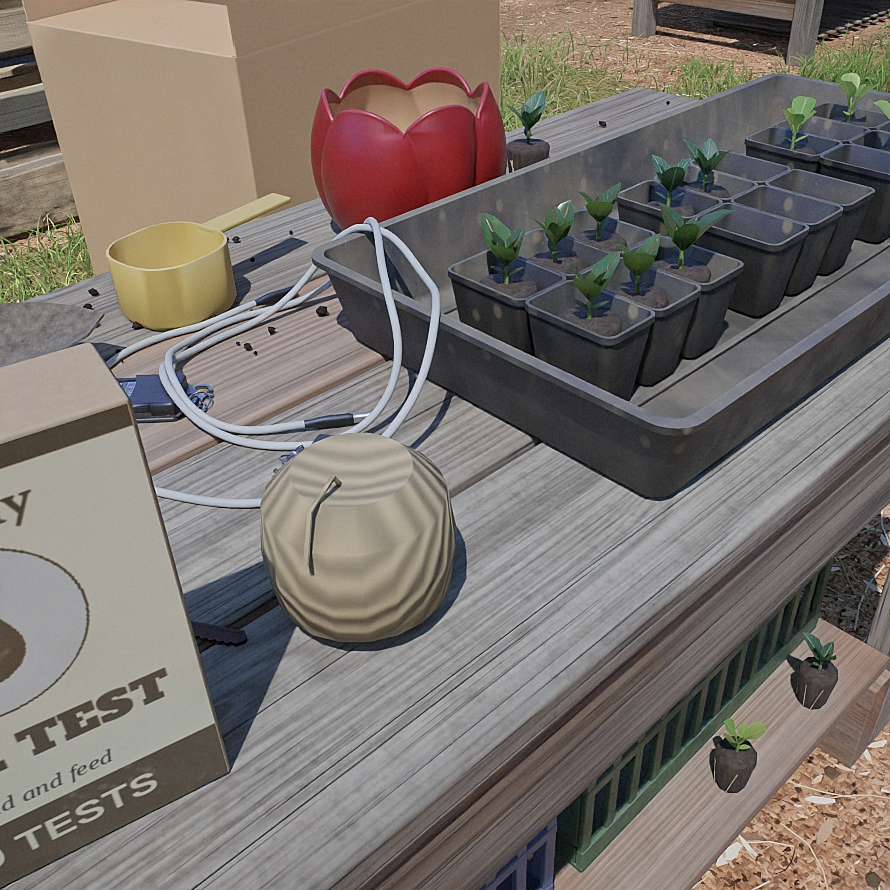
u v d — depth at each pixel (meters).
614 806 0.808
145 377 0.576
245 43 1.384
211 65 1.412
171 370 0.569
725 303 0.576
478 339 0.500
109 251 0.647
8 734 0.296
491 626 0.418
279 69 1.453
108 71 1.560
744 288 0.619
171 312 0.636
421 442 0.533
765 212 0.628
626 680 0.451
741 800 0.870
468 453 0.523
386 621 0.389
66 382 0.270
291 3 1.431
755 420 0.507
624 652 0.418
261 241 0.767
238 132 1.449
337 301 0.677
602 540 0.462
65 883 0.328
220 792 0.355
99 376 0.272
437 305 0.521
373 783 0.356
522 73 3.394
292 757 0.367
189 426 0.554
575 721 0.430
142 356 0.623
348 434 0.411
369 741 0.372
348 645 0.412
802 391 0.539
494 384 0.526
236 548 0.466
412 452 0.403
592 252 0.594
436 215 0.653
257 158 1.475
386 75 0.757
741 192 0.658
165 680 0.321
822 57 3.229
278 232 0.781
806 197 0.647
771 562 0.525
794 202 0.654
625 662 0.441
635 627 0.417
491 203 0.684
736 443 0.507
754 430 0.517
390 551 0.371
